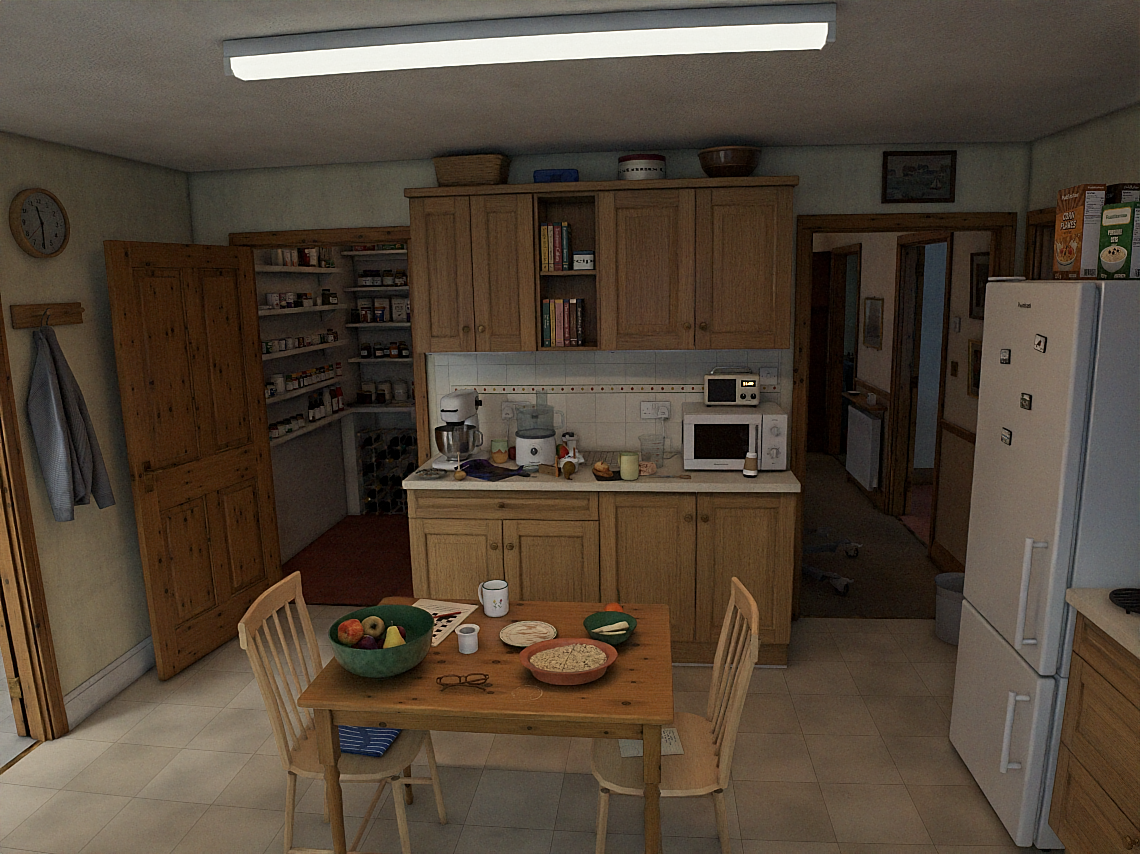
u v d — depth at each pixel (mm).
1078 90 2473
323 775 2062
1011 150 3464
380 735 2230
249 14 1689
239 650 3746
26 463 2859
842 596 4260
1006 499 2372
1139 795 1767
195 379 3569
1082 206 2227
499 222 3458
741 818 2493
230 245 3919
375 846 2393
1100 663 1946
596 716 1806
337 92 2413
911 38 1953
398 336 6190
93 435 3015
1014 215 3495
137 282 3234
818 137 3348
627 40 1757
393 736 2226
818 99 2636
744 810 2532
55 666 2963
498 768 2794
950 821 2432
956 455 4390
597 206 3418
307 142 3220
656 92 2520
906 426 5572
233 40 1854
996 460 2446
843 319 7467
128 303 3177
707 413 3438
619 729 1854
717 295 3417
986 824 2408
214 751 2904
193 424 3582
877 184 3556
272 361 4813
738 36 1730
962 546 4294
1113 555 2058
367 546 5265
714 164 3364
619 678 1974
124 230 3417
